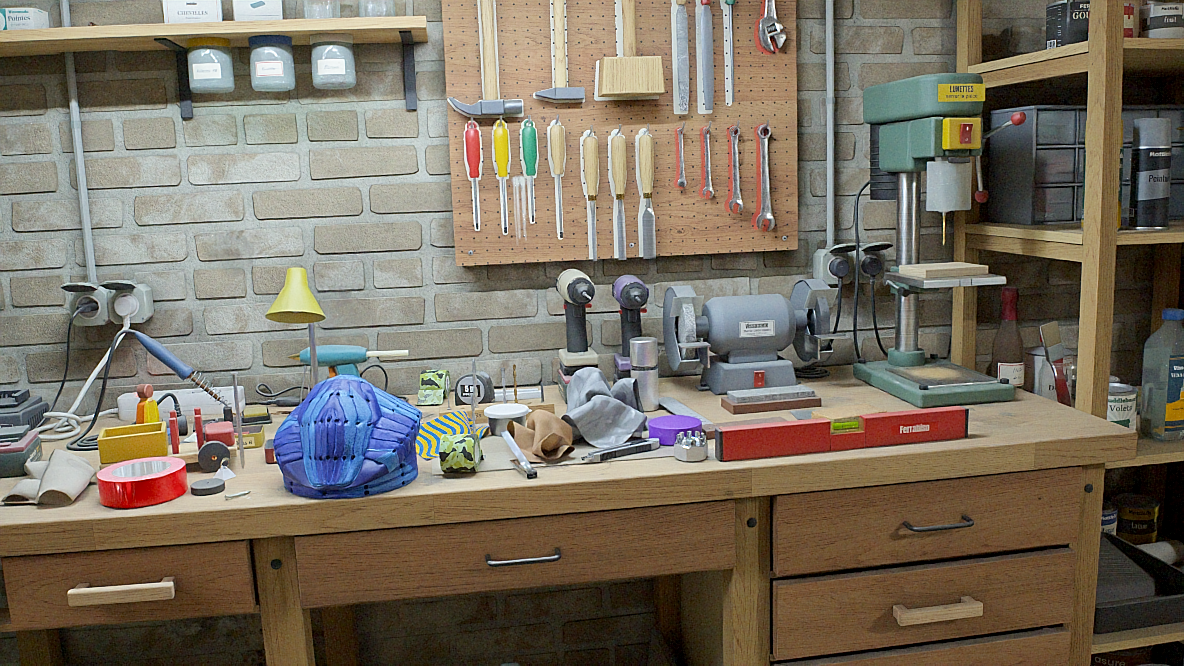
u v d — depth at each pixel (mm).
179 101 1810
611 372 2022
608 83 1813
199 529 1286
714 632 1768
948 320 2120
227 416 1743
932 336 2121
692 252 1964
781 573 1437
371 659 2044
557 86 1850
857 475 1420
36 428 1717
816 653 1468
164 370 1884
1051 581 1513
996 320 2141
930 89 1652
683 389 1908
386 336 1940
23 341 1835
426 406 1843
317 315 1679
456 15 1822
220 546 1304
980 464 1448
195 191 1844
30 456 1479
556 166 1868
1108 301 1616
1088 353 1642
